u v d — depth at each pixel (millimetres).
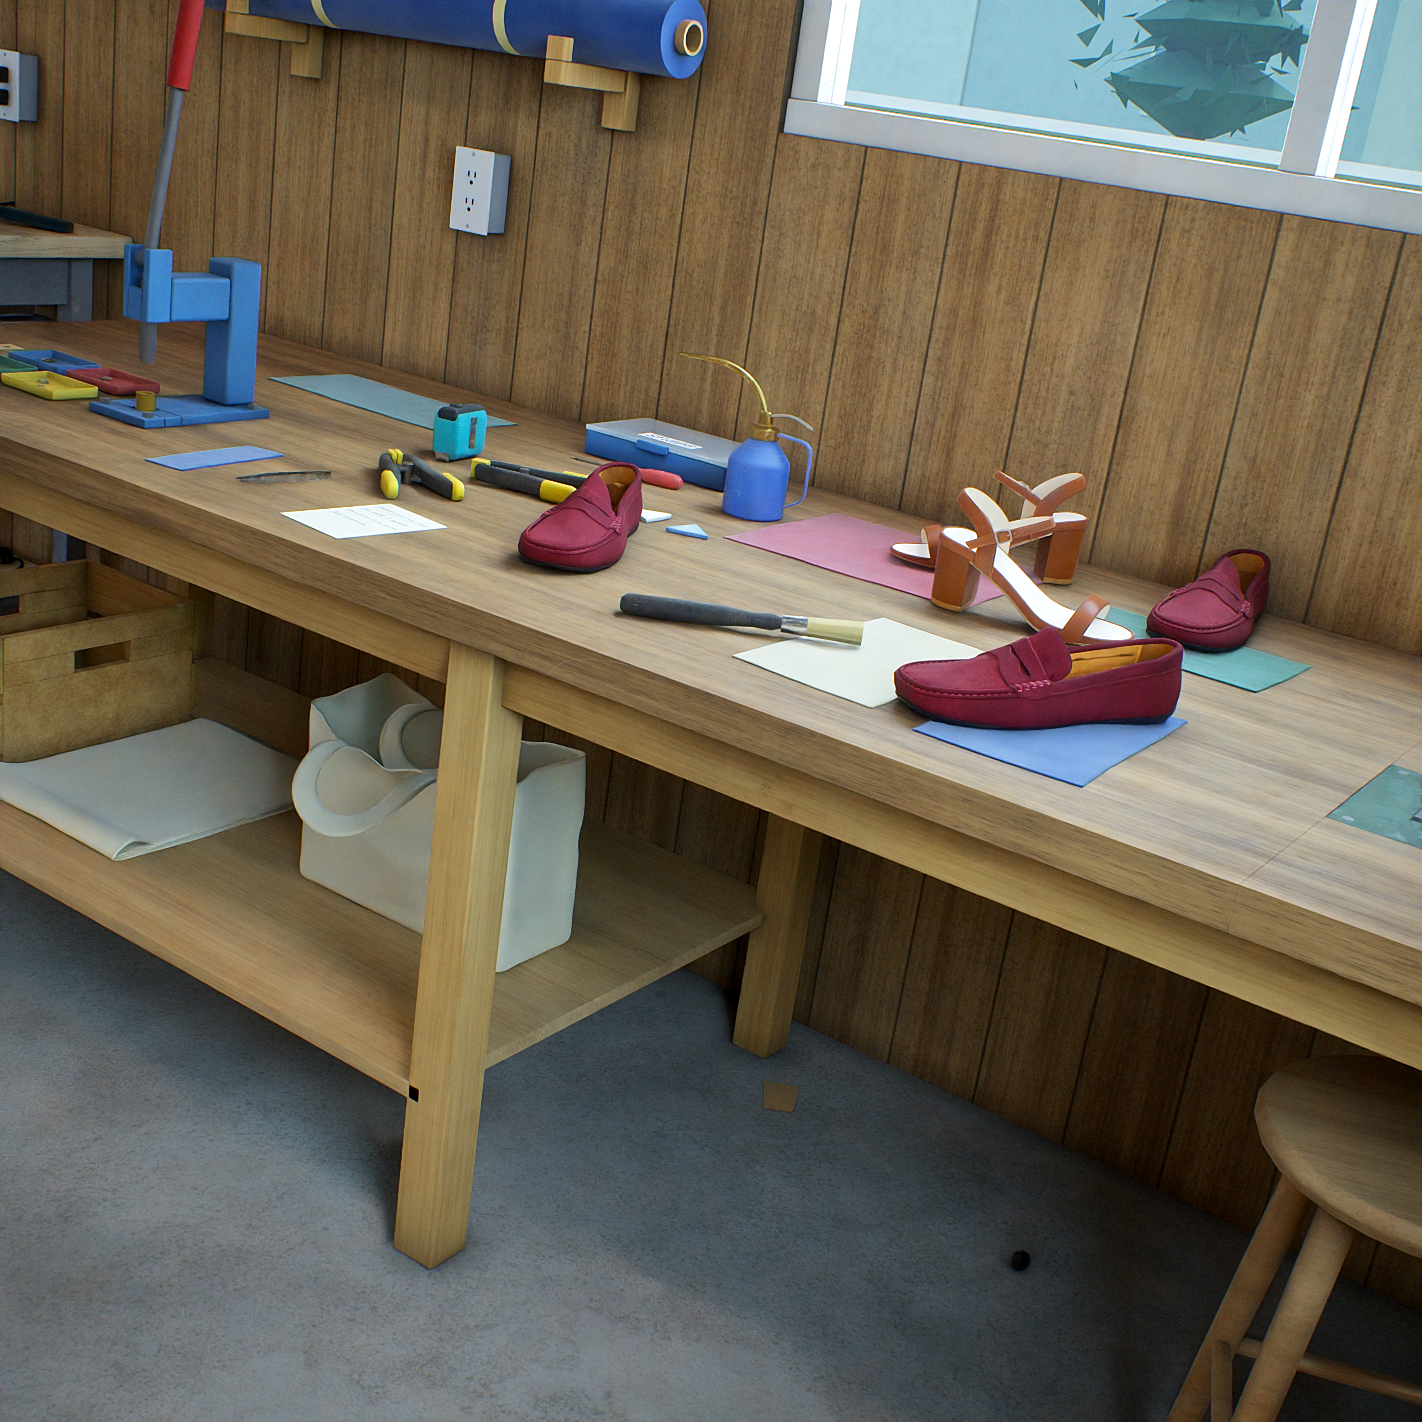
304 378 2704
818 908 2638
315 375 2739
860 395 2429
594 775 2839
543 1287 2039
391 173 2836
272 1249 2036
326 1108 2316
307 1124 2277
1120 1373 2037
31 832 2451
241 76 2985
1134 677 1635
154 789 2625
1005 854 1524
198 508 1932
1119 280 2190
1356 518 2083
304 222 2967
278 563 1876
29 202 3370
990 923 2474
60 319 3237
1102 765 1540
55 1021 2422
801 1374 1961
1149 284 2170
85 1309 1902
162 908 2298
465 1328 1956
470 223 2705
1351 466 2075
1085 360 2235
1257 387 2119
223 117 3028
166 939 2224
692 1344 1983
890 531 2275
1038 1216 2308
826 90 2405
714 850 2729
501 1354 1925
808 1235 2201
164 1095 2293
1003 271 2275
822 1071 2576
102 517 2144
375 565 1816
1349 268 2033
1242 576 2143
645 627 1742
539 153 2660
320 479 2122
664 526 2141
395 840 2302
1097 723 1637
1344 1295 2237
